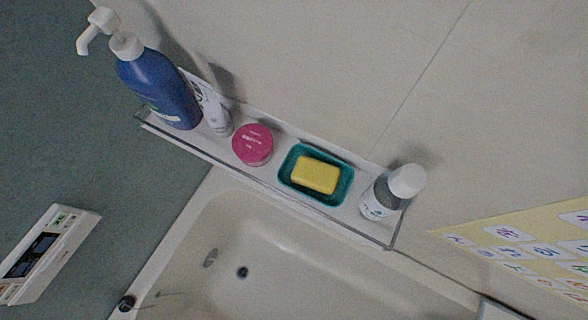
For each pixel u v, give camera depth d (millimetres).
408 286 992
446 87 230
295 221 1017
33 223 487
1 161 399
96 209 607
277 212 1038
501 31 172
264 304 1216
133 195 700
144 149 661
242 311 1205
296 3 230
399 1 186
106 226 660
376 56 238
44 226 492
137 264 866
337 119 362
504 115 226
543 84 188
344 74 278
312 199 416
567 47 162
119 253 755
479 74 205
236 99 466
